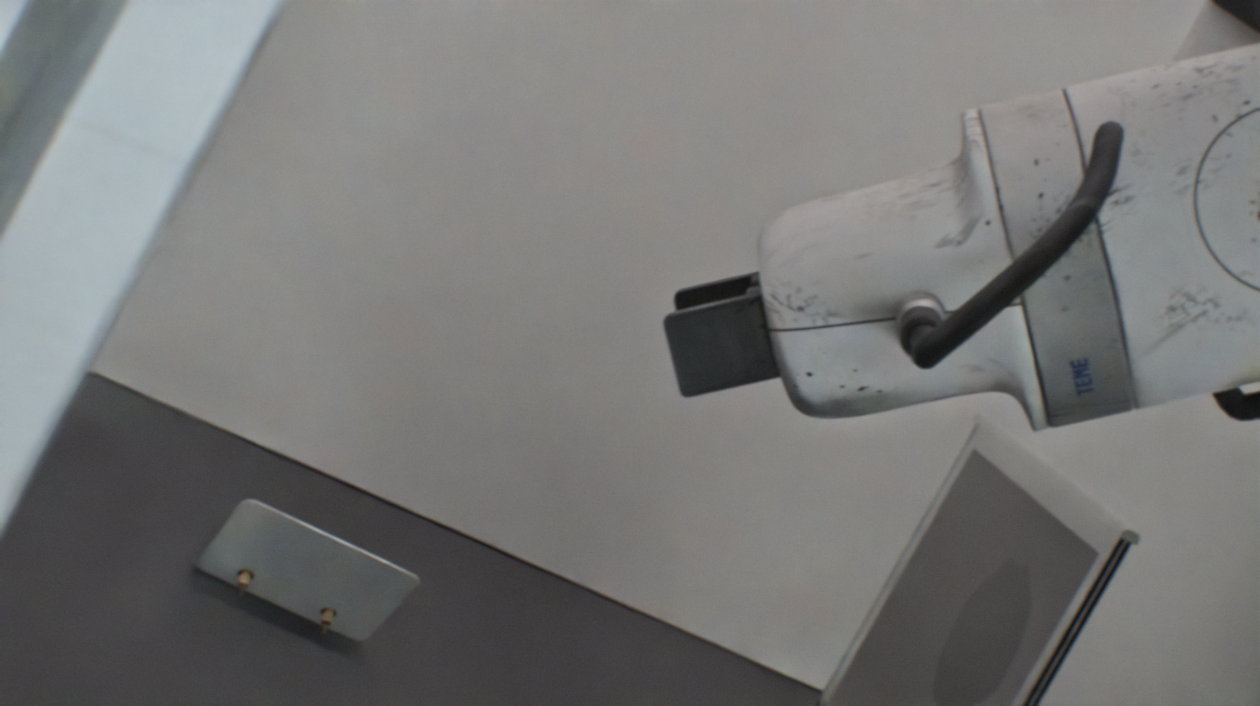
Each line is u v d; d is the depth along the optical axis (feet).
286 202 3.165
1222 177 2.029
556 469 3.403
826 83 3.386
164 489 2.792
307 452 3.268
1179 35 3.561
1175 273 2.035
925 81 3.438
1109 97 2.094
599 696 2.940
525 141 3.256
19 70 0.851
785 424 3.510
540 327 3.336
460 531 3.378
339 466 3.290
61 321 0.849
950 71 3.447
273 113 3.127
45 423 0.857
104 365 3.140
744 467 3.506
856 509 3.590
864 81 3.405
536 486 3.399
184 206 3.120
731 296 2.243
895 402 2.126
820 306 2.072
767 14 3.327
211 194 3.128
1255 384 3.778
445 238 3.254
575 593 3.407
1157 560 3.805
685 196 3.358
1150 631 3.838
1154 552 3.799
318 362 3.239
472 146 3.232
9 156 0.844
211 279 3.158
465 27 3.184
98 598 2.304
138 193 0.846
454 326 3.292
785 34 3.344
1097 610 3.791
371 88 3.163
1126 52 3.538
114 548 2.479
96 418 2.933
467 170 3.238
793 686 3.586
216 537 2.533
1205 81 2.069
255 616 2.513
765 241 2.139
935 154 3.475
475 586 3.137
